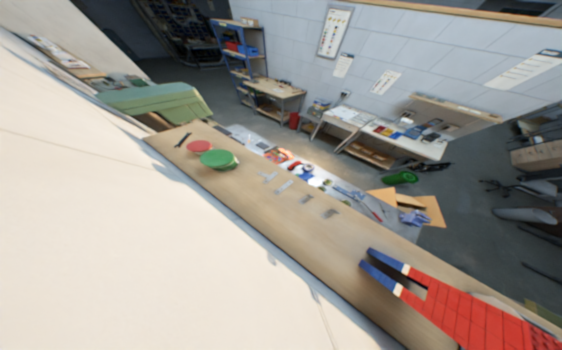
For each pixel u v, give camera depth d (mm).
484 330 110
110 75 1659
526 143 3258
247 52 1935
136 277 70
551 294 1370
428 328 211
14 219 61
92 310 51
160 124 641
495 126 3892
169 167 313
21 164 88
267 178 360
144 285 69
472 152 2899
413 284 245
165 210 142
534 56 900
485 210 1956
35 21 1157
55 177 95
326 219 306
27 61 426
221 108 3010
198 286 87
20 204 68
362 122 1665
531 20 811
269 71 2292
